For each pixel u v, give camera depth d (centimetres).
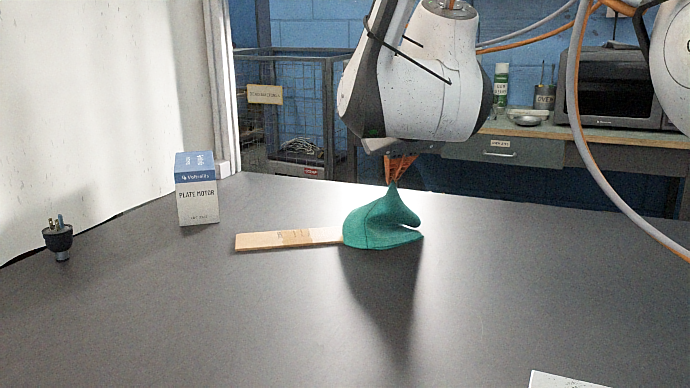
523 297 73.8
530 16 240.8
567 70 39.8
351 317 69.7
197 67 123.1
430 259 85.4
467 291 75.6
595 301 72.6
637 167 191.0
